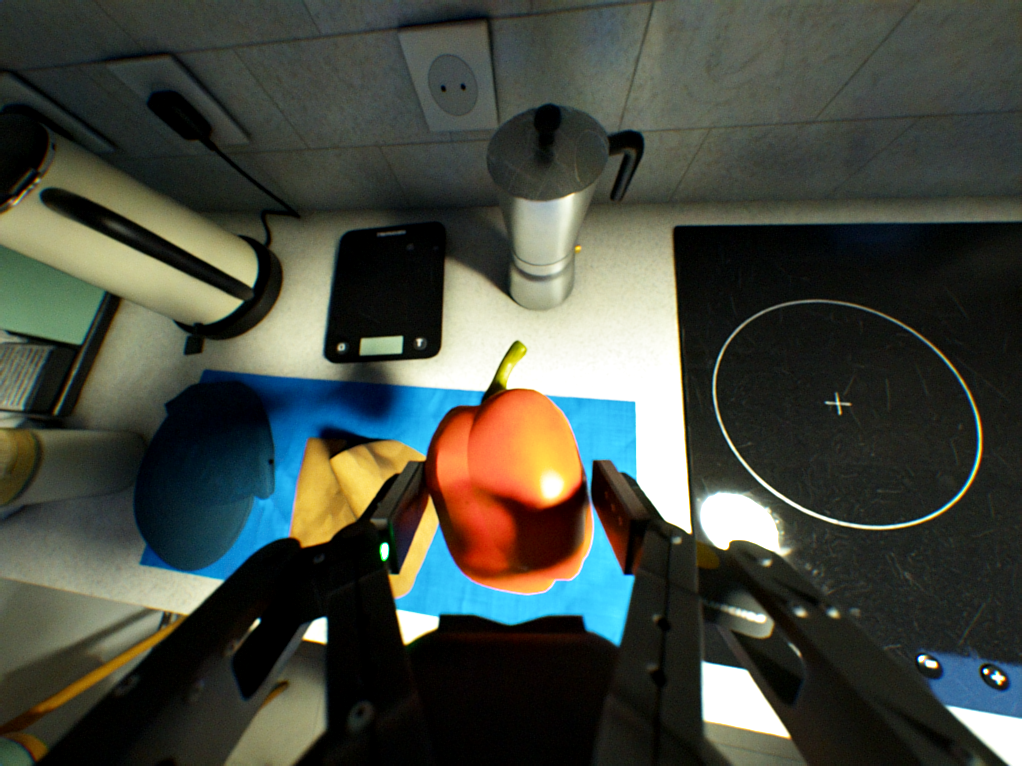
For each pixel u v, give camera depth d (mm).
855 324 331
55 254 277
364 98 309
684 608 53
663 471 323
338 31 258
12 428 318
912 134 298
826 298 342
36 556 387
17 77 315
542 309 381
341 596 56
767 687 60
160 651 52
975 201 355
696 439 321
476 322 394
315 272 448
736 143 321
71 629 936
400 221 452
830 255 353
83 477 346
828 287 344
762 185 367
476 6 236
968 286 326
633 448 331
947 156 315
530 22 242
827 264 351
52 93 332
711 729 932
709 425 323
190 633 55
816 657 51
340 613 53
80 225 272
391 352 372
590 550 311
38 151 245
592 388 354
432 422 366
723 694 271
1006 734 243
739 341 341
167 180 443
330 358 380
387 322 384
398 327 380
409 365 391
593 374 358
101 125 365
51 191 245
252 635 71
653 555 70
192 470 358
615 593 299
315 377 403
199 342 391
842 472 297
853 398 313
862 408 309
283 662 68
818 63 251
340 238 458
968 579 266
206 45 276
